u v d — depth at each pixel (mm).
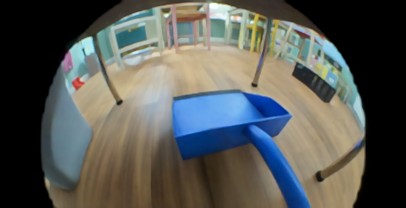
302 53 1774
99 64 165
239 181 168
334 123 289
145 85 376
